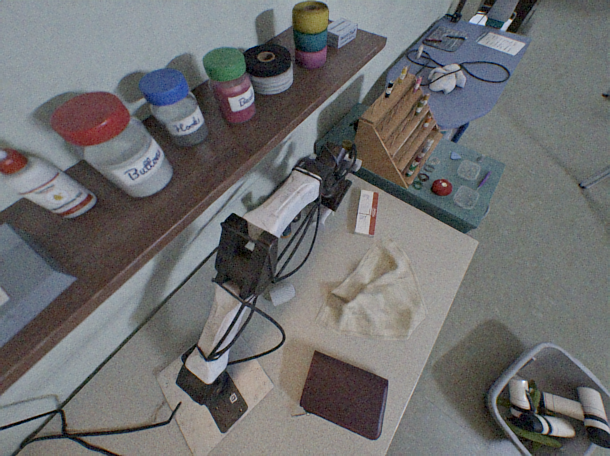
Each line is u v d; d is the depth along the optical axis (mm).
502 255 1478
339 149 539
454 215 740
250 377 560
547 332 1265
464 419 1099
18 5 226
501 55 1131
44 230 277
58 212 268
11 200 296
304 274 688
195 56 383
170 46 347
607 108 2115
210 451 499
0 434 469
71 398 580
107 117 217
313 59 411
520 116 2091
